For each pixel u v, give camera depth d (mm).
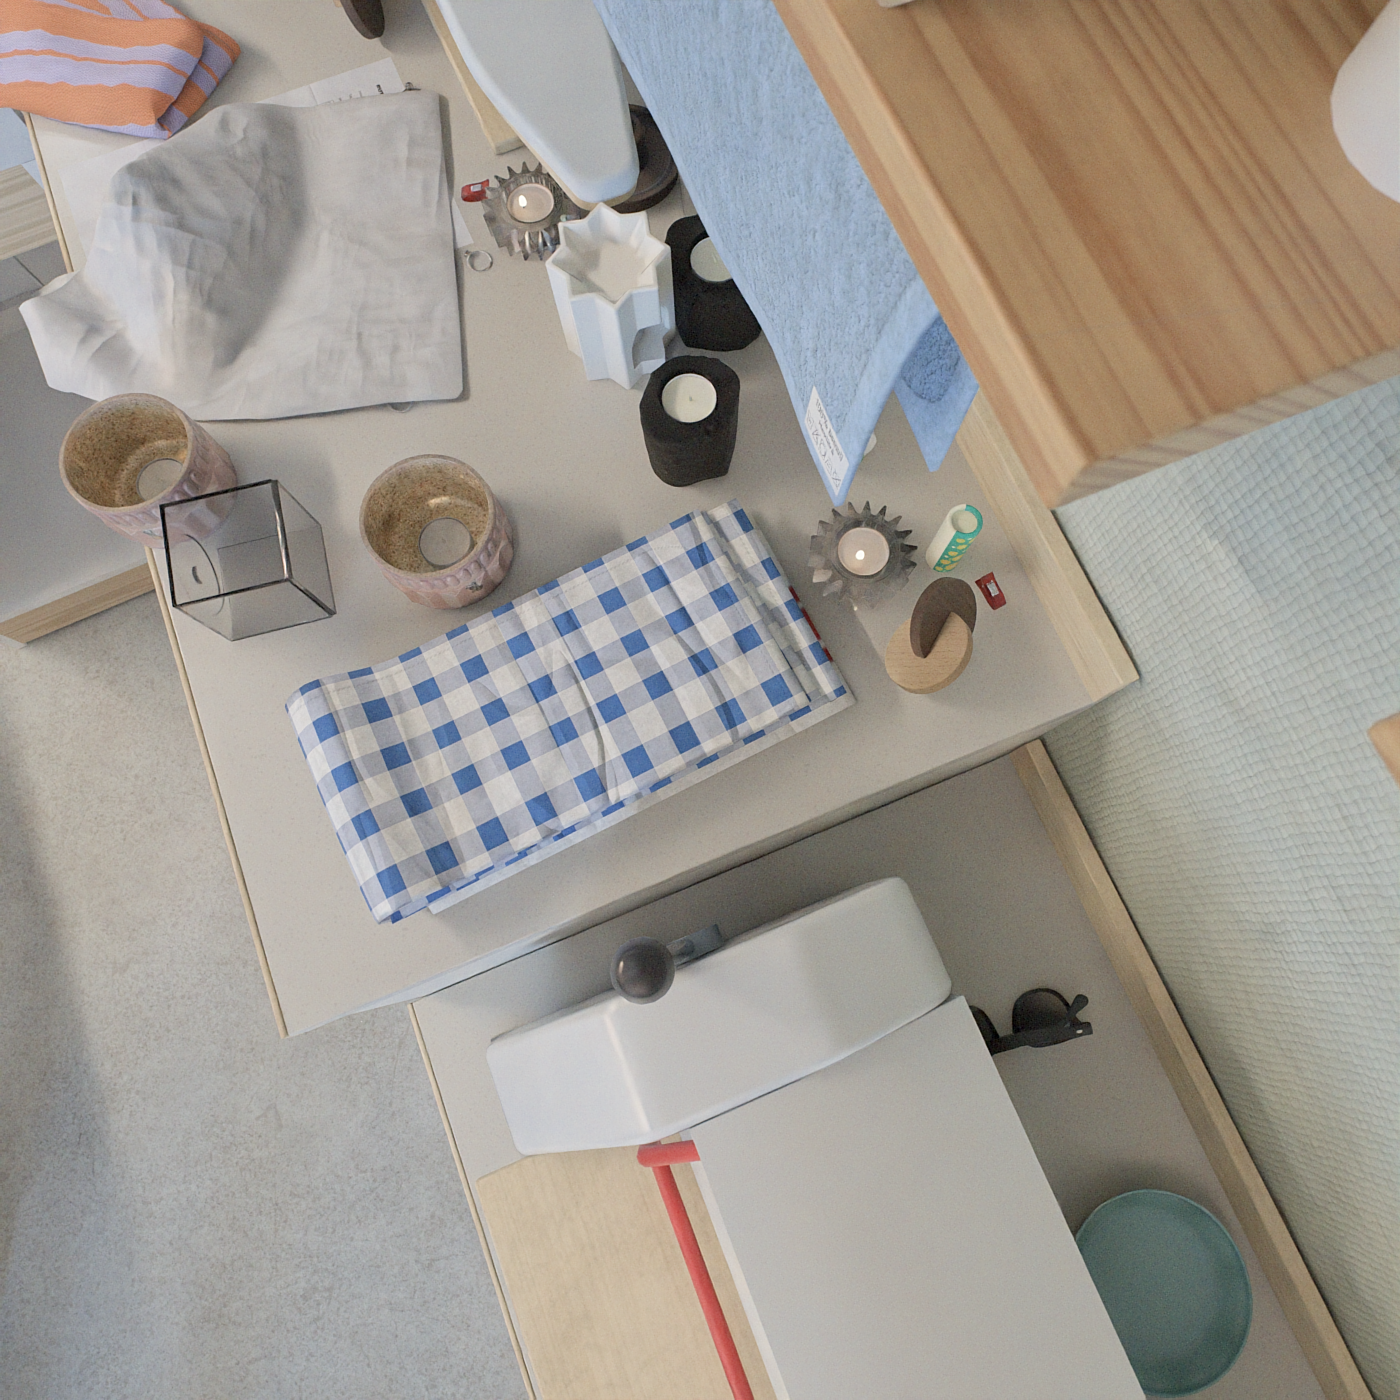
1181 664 583
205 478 666
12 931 1499
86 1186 1408
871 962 546
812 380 341
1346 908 521
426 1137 1426
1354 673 450
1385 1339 655
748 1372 611
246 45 815
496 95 661
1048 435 173
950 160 183
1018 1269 520
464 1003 809
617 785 619
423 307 742
